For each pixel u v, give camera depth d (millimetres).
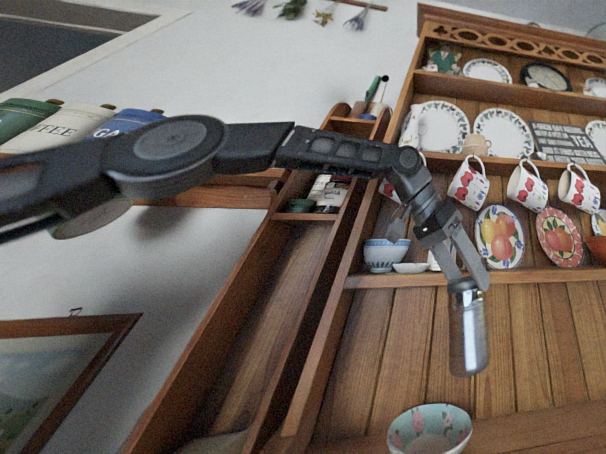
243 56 855
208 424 355
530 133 869
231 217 535
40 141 471
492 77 1055
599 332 532
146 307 422
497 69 1110
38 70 1293
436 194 428
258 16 1023
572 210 721
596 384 473
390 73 974
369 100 853
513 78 1113
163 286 443
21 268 418
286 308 454
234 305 392
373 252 450
